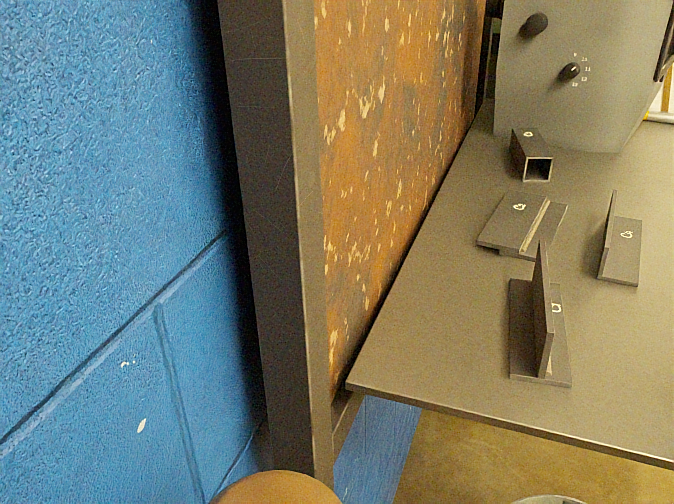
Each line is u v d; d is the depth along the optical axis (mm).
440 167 926
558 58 862
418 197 793
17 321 253
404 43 591
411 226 780
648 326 558
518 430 464
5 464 260
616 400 479
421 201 819
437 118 832
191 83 346
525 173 832
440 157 910
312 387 439
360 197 531
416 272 647
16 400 260
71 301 282
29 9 234
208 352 418
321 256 410
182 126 344
